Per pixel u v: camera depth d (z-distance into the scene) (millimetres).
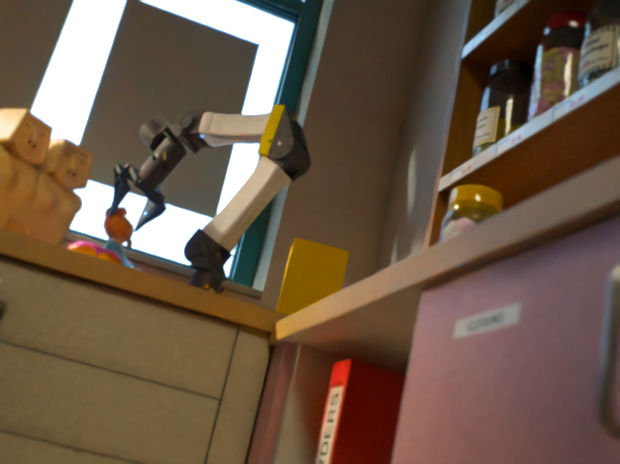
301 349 1320
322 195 2234
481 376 717
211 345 1361
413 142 2264
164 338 1338
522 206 716
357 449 1166
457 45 2178
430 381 806
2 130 1558
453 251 819
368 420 1183
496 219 754
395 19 2470
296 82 2453
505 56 1634
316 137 2273
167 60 2360
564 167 1376
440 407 770
